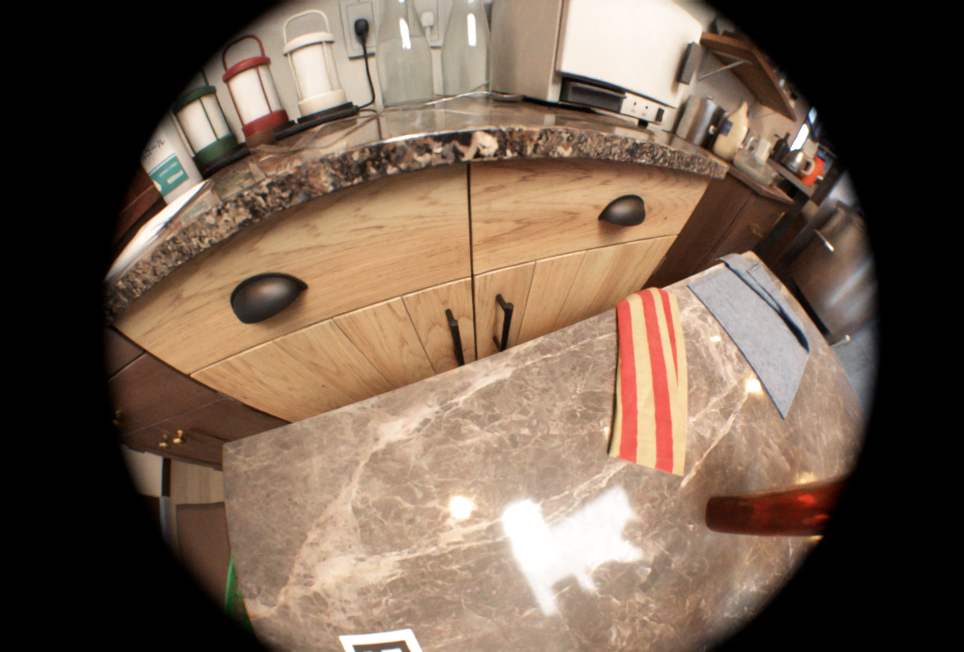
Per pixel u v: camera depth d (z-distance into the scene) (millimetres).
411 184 176
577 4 126
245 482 151
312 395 374
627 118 353
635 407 217
